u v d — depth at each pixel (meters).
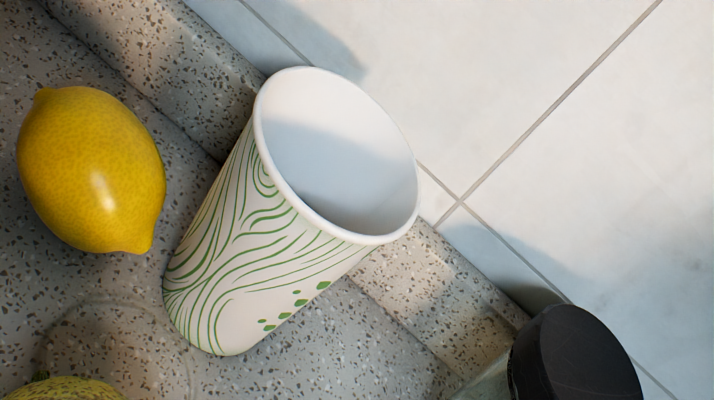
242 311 0.394
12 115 0.426
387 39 0.450
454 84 0.451
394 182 0.411
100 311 0.397
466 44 0.440
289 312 0.403
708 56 0.412
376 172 0.419
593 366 0.426
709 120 0.425
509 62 0.439
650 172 0.444
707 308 0.469
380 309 0.501
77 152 0.376
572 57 0.429
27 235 0.396
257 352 0.435
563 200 0.464
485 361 0.498
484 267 0.494
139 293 0.414
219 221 0.380
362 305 0.494
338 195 0.430
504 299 0.490
